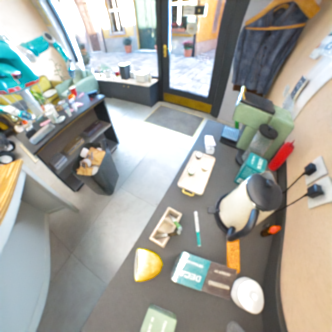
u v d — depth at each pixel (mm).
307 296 259
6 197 545
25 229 833
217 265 306
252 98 542
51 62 2570
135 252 443
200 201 555
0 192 562
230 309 324
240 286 314
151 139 2058
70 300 900
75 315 851
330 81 444
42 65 2451
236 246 432
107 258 1142
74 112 1169
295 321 266
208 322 308
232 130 777
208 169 639
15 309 672
